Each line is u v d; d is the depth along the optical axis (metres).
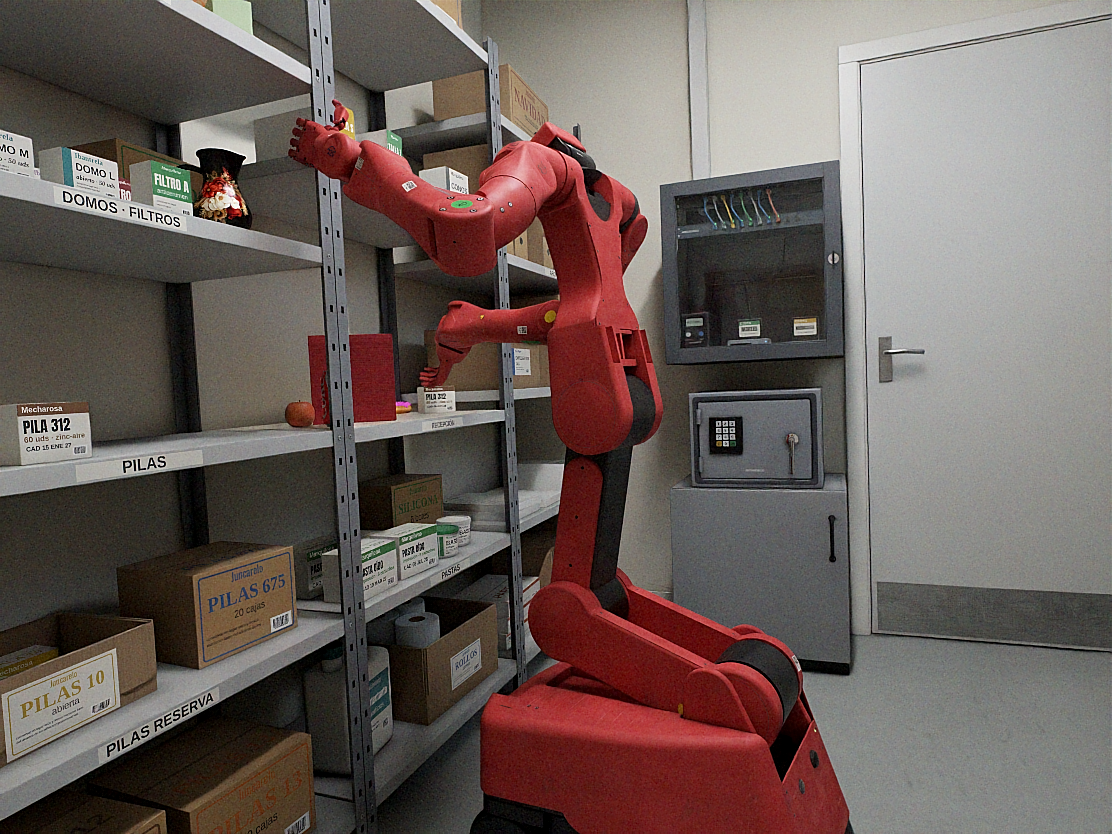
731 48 2.659
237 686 1.171
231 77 1.322
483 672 2.067
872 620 2.611
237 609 1.265
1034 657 2.352
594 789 1.203
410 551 1.729
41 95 1.317
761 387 2.698
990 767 1.722
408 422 1.658
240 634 1.270
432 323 2.589
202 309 1.644
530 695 1.365
